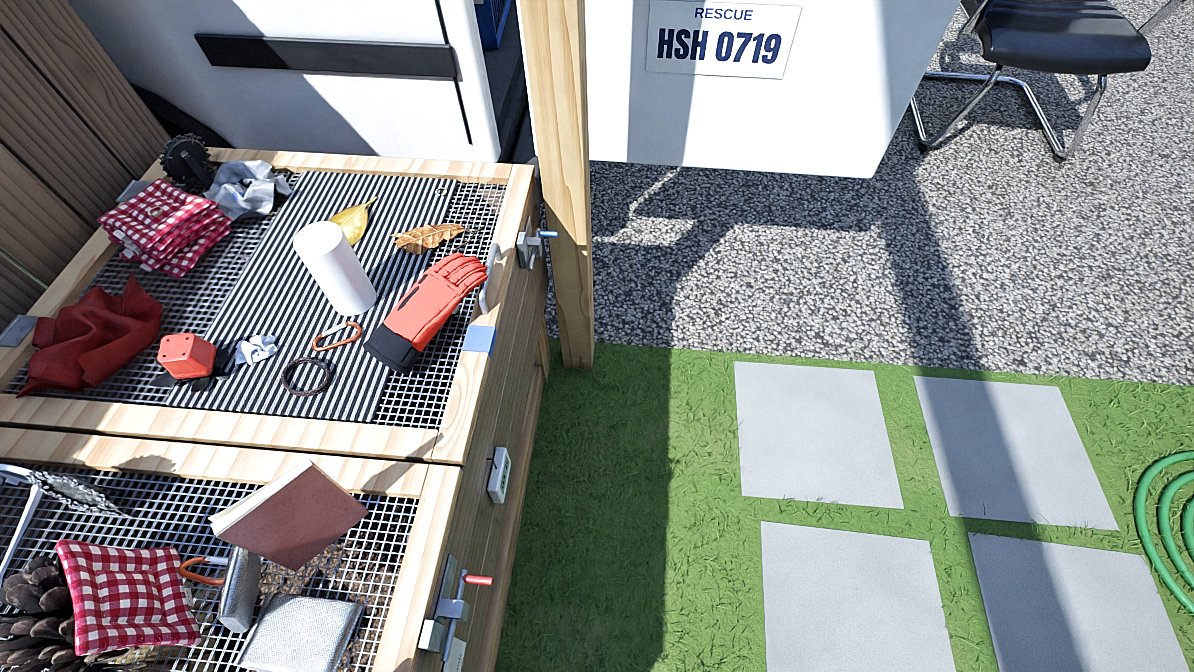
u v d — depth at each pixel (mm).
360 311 936
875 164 1370
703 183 2212
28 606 595
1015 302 1865
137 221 964
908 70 1173
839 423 1614
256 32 1193
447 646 702
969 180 2213
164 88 1331
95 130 1073
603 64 1235
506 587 1326
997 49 1908
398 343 817
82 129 1048
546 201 1164
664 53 1196
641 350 1765
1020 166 2260
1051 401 1651
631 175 2242
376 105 1316
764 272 1946
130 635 590
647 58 1209
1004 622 1319
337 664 635
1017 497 1489
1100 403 1650
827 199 2155
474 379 856
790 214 2110
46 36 974
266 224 1341
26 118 952
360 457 808
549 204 1171
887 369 1720
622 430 1609
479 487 889
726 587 1369
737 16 1118
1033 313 1838
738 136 1347
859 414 1630
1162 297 1873
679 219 2098
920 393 1669
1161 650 1285
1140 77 2618
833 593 1357
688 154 1405
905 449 1571
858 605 1342
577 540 1435
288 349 901
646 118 1334
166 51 1250
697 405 1636
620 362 1740
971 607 1341
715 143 1370
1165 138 2357
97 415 824
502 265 988
